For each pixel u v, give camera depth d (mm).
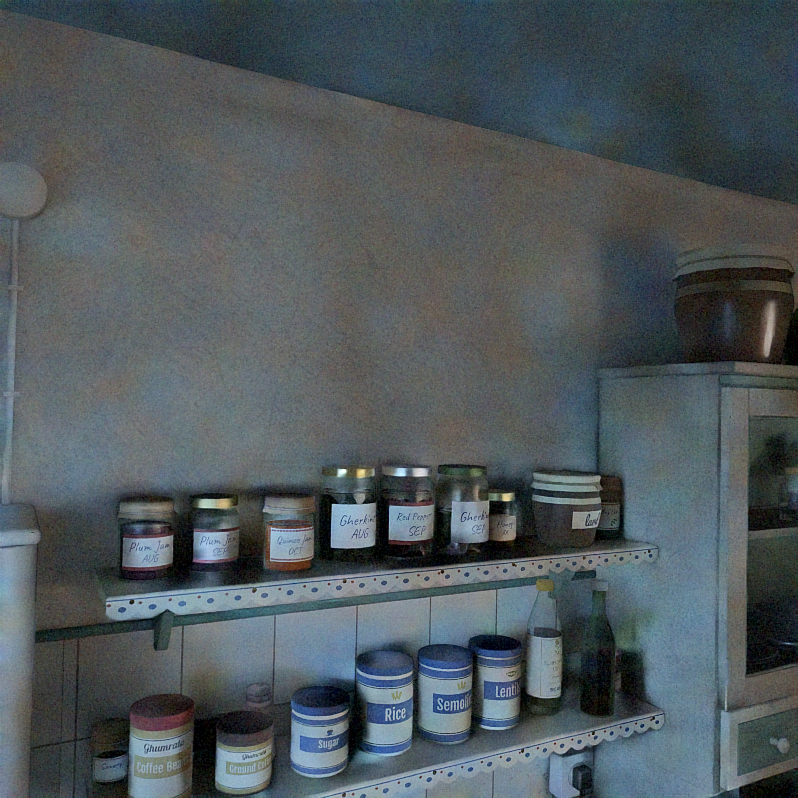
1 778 809
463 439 1397
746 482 1296
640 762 1425
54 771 1053
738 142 1422
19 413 1042
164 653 1126
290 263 1236
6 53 1039
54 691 1054
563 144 1453
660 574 1396
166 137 1142
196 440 1160
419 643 1339
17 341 1042
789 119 1307
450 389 1385
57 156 1068
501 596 1427
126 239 1113
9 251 1038
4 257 1035
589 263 1551
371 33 1042
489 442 1426
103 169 1098
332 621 1259
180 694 1137
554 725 1272
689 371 1336
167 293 1140
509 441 1448
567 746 1238
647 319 1631
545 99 1247
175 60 1127
